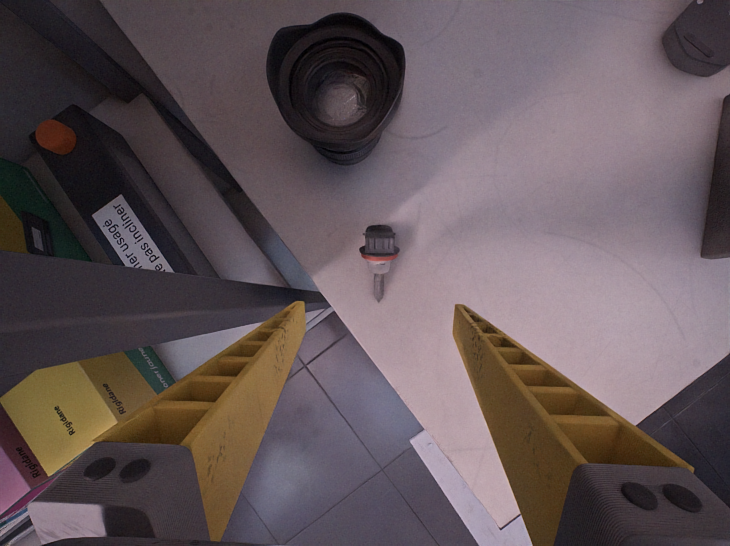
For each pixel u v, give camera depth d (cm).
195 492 6.2
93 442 6.2
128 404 30.8
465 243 28.0
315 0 29.3
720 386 112.4
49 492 5.1
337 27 21.9
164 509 5.3
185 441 6.1
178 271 32.1
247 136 29.1
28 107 37.1
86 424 28.8
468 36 28.7
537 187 27.9
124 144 38.2
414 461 115.2
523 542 111.6
